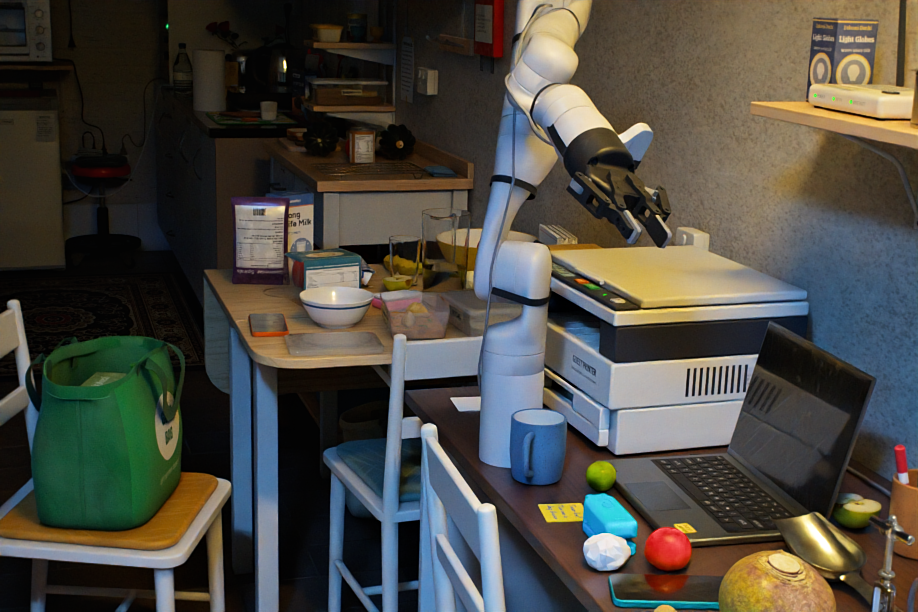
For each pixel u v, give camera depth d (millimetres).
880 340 2056
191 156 5467
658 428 2082
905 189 1980
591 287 2121
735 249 2467
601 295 2083
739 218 2447
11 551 2397
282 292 3023
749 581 1443
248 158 4801
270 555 2969
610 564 1665
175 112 5968
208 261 5103
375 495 2676
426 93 4191
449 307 2772
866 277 2083
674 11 2652
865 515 1797
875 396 2076
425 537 2430
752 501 1882
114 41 6804
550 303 2321
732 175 2464
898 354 2015
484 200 3815
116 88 6862
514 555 2494
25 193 6338
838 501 1831
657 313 2032
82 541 2398
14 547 2395
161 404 2486
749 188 2408
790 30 2255
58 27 6709
